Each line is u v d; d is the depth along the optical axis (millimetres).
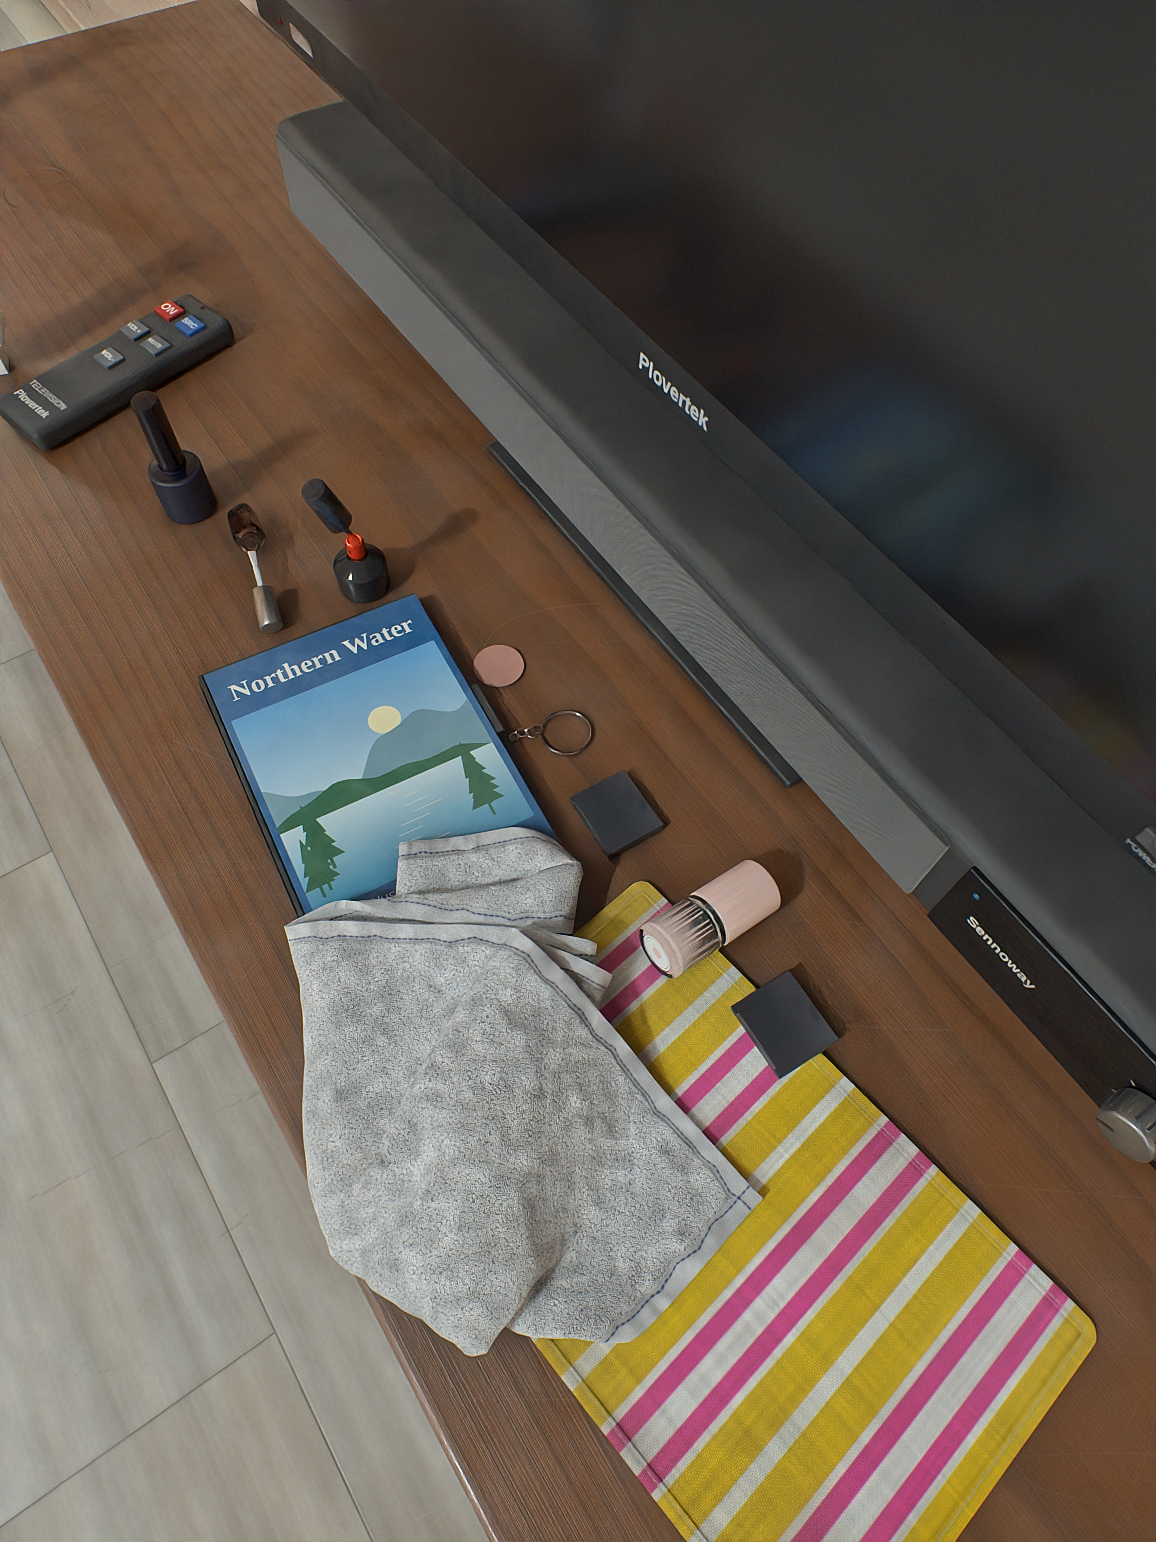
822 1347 410
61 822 1197
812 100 332
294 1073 464
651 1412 397
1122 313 278
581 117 440
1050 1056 477
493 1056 423
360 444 673
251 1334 935
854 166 330
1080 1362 410
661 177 415
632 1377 403
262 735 540
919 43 290
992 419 333
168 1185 998
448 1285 388
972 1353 410
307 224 702
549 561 625
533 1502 385
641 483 506
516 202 521
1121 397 291
